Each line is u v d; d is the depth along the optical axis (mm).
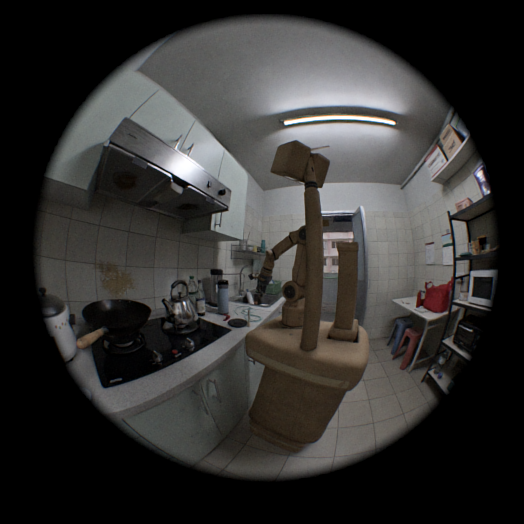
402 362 632
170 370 261
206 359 380
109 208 393
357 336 353
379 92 342
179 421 135
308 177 391
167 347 373
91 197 250
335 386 225
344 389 208
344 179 1861
